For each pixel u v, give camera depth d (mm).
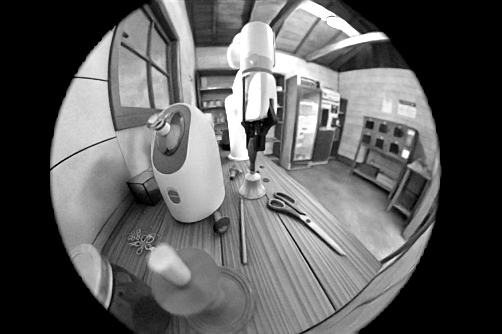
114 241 163
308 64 2012
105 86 162
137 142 345
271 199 291
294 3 508
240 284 129
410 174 1078
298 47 1685
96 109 153
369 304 166
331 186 1832
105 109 184
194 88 1524
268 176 424
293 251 177
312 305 96
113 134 228
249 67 199
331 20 625
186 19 699
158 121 161
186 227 227
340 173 2252
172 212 224
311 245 183
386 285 186
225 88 1703
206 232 218
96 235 134
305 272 142
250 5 863
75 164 108
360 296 320
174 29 488
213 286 56
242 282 132
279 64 1933
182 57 839
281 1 749
